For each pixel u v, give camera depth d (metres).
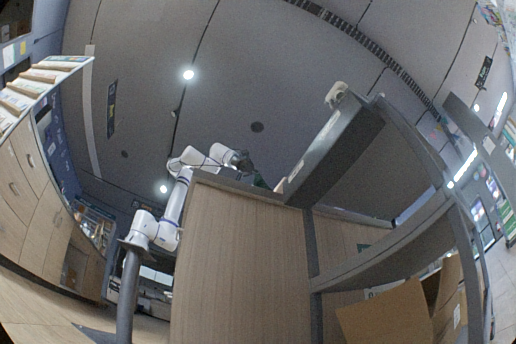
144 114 2.776
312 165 0.488
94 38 1.595
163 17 1.731
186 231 0.518
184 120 2.903
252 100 2.707
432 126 2.752
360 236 0.790
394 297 0.215
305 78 2.460
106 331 0.587
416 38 1.689
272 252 0.586
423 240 0.254
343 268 0.372
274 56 2.261
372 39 1.925
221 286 0.449
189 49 2.139
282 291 0.501
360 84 2.442
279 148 3.276
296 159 3.430
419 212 0.246
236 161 1.180
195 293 0.405
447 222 0.220
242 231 0.597
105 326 0.694
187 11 1.735
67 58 0.699
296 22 1.913
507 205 0.647
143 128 2.960
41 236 0.529
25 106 0.290
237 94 2.641
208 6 1.724
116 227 4.358
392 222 0.808
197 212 0.575
